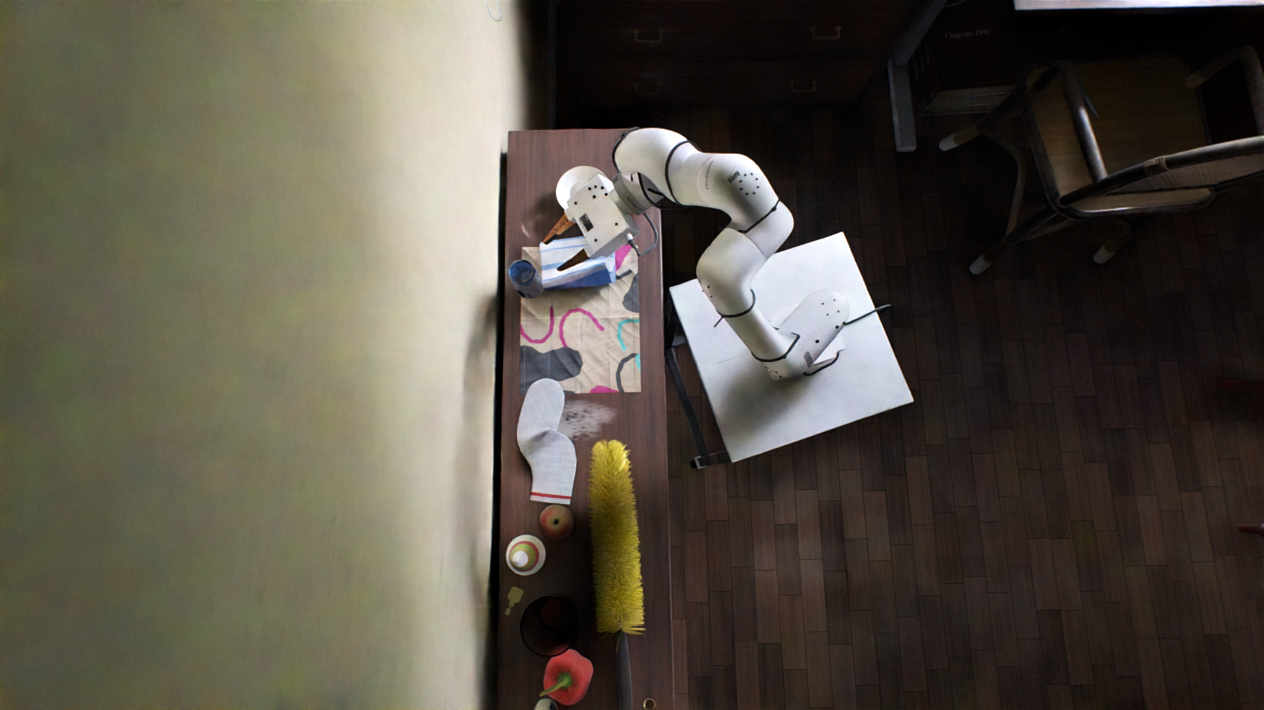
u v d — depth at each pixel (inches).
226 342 16.88
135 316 13.83
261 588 18.21
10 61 11.16
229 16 17.31
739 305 36.71
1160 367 80.77
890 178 85.71
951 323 81.84
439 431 34.92
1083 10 57.31
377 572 26.28
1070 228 84.37
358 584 24.48
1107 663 73.99
